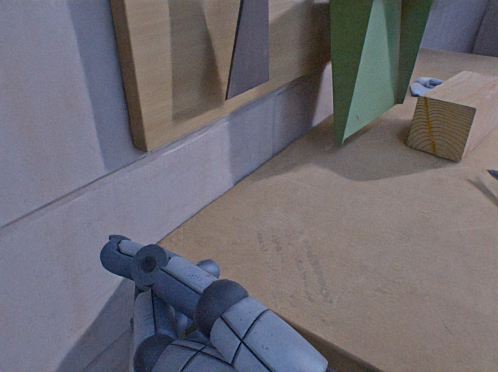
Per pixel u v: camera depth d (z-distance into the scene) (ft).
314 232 1.457
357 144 2.122
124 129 1.125
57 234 1.045
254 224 1.490
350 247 1.389
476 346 1.055
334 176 1.820
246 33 1.166
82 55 0.943
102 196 1.135
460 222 1.533
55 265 1.072
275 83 1.649
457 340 1.069
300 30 1.688
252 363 0.384
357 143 2.133
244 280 1.239
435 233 1.470
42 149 0.933
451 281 1.259
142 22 0.976
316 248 1.379
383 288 1.226
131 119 1.103
